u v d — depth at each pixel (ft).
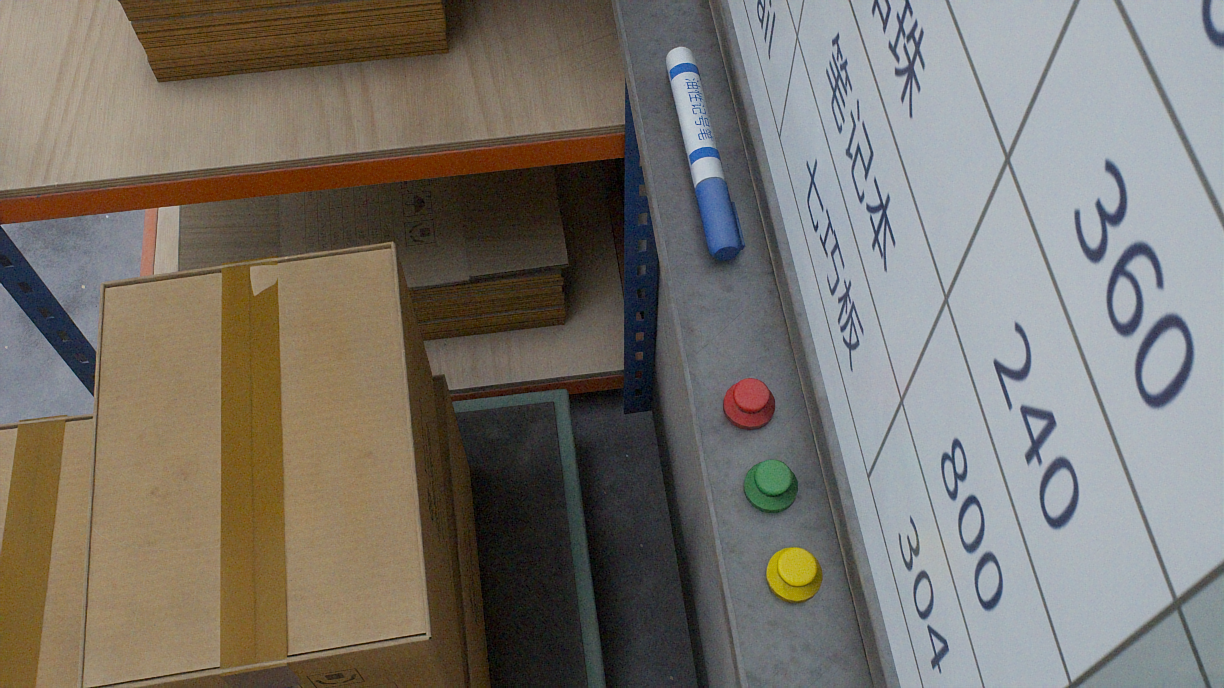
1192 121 0.787
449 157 3.858
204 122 3.859
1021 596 1.180
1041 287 1.050
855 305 1.666
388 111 3.874
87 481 3.904
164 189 3.814
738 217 2.161
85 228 6.139
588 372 5.231
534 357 5.272
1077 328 0.990
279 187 3.878
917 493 1.481
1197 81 0.776
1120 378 0.926
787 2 1.854
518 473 4.745
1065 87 0.961
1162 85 0.818
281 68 3.962
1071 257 0.985
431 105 3.885
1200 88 0.773
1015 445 1.151
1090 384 0.978
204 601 2.900
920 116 1.310
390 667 2.976
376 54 3.963
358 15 3.792
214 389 3.194
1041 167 1.022
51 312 4.288
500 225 5.059
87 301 5.914
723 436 1.940
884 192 1.472
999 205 1.122
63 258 6.046
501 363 5.259
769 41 2.011
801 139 1.867
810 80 1.769
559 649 4.388
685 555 4.811
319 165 3.816
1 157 3.795
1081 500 1.020
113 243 6.090
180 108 3.890
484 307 5.135
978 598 1.305
